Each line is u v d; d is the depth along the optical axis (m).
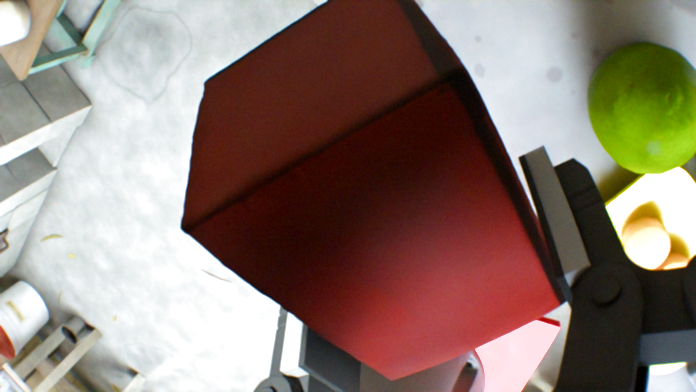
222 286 1.693
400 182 0.078
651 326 0.066
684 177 0.253
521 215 0.088
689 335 0.062
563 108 0.279
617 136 0.216
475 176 0.080
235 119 0.093
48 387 1.746
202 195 0.082
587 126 0.278
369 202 0.080
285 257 0.085
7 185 1.526
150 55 1.410
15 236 1.856
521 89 0.283
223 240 0.081
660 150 0.202
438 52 0.070
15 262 2.139
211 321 1.791
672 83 0.193
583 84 0.269
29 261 2.093
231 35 1.306
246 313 1.711
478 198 0.083
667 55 0.198
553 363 1.412
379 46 0.081
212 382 1.960
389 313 0.101
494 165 0.079
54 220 1.883
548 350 1.399
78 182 1.734
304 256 0.086
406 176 0.077
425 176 0.078
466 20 0.277
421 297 0.100
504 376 0.590
